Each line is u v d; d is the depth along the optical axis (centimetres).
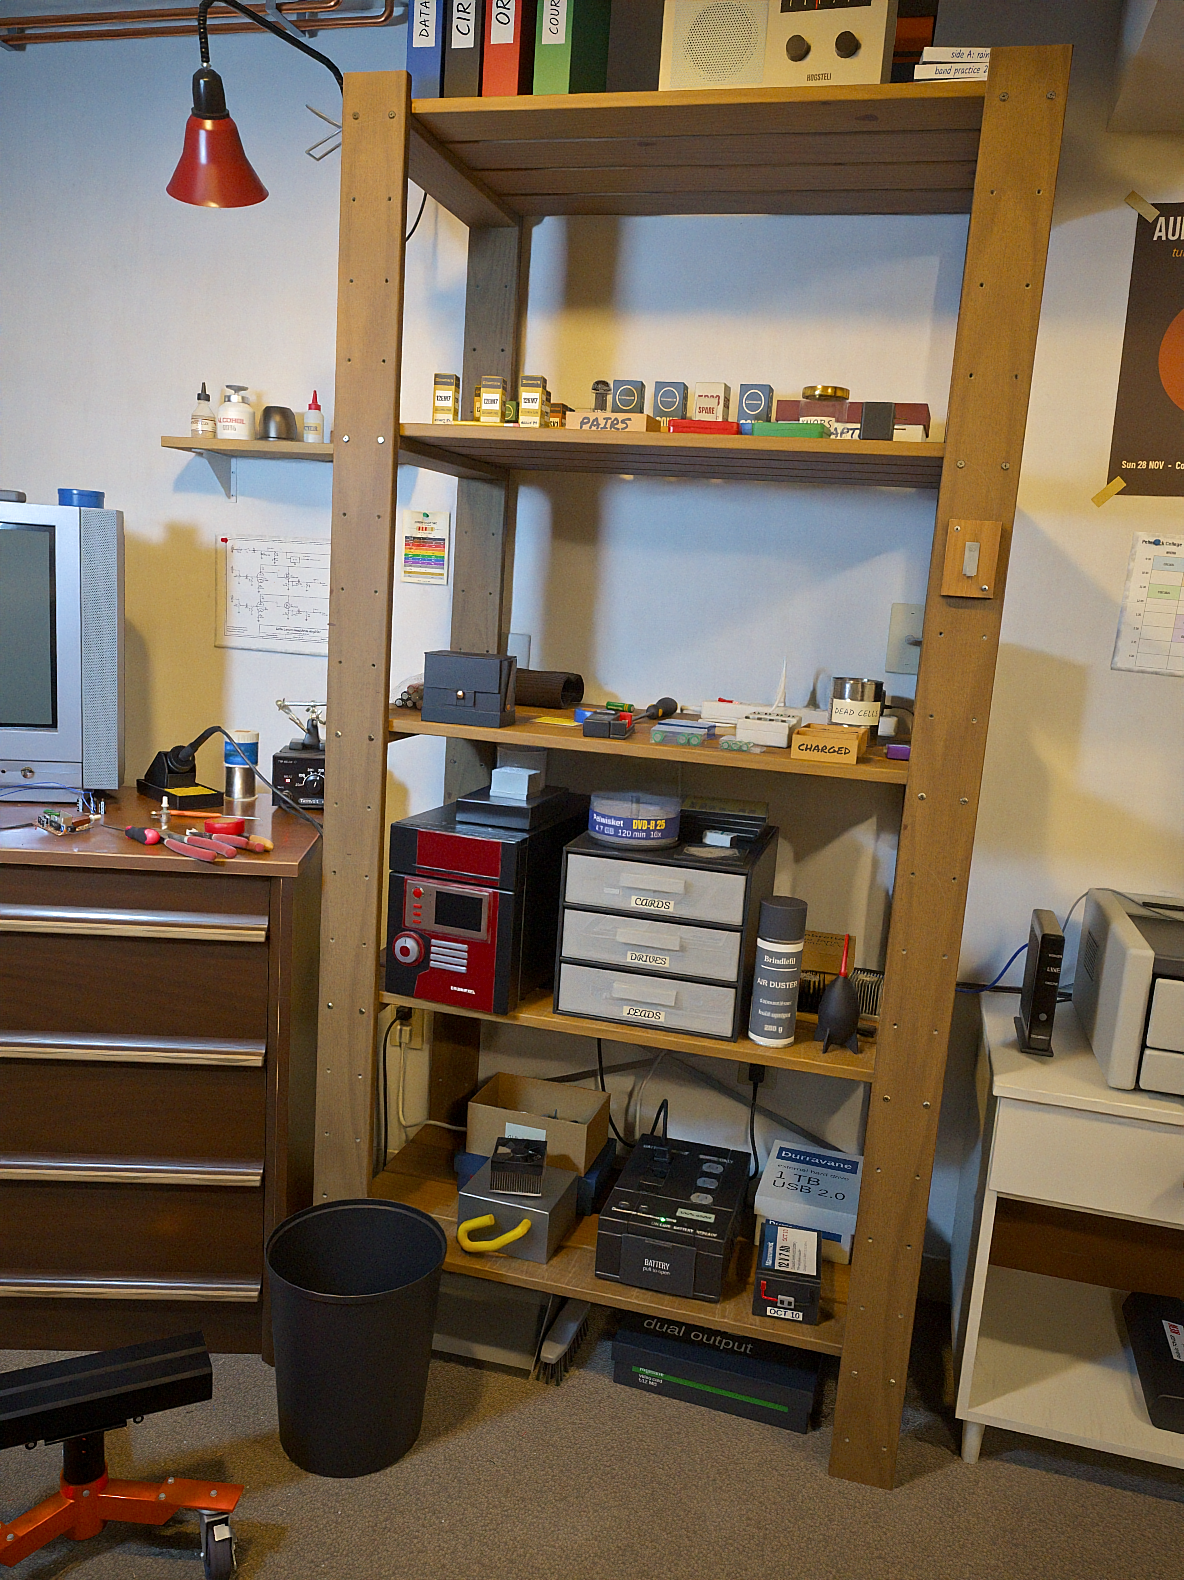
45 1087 176.6
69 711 194.2
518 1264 183.3
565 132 160.6
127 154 220.4
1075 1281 206.1
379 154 157.3
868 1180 162.0
